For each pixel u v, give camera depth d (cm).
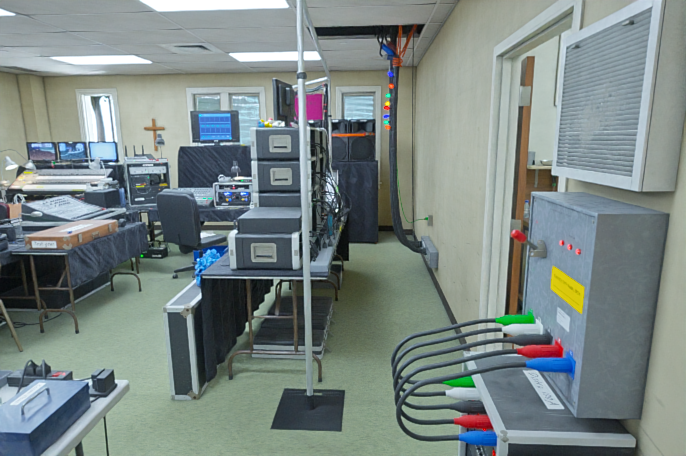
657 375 108.6
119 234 410.7
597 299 109.4
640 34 102.7
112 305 424.8
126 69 677.0
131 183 567.5
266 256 262.2
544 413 125.9
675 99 98.7
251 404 263.9
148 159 607.9
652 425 110.4
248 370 302.8
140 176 568.5
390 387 280.6
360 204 653.2
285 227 263.3
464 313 328.3
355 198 651.1
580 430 118.5
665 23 95.8
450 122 387.5
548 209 135.5
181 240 479.1
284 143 309.4
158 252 589.9
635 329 110.3
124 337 355.4
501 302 272.3
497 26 245.6
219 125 613.4
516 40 210.2
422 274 512.9
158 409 259.8
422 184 590.5
